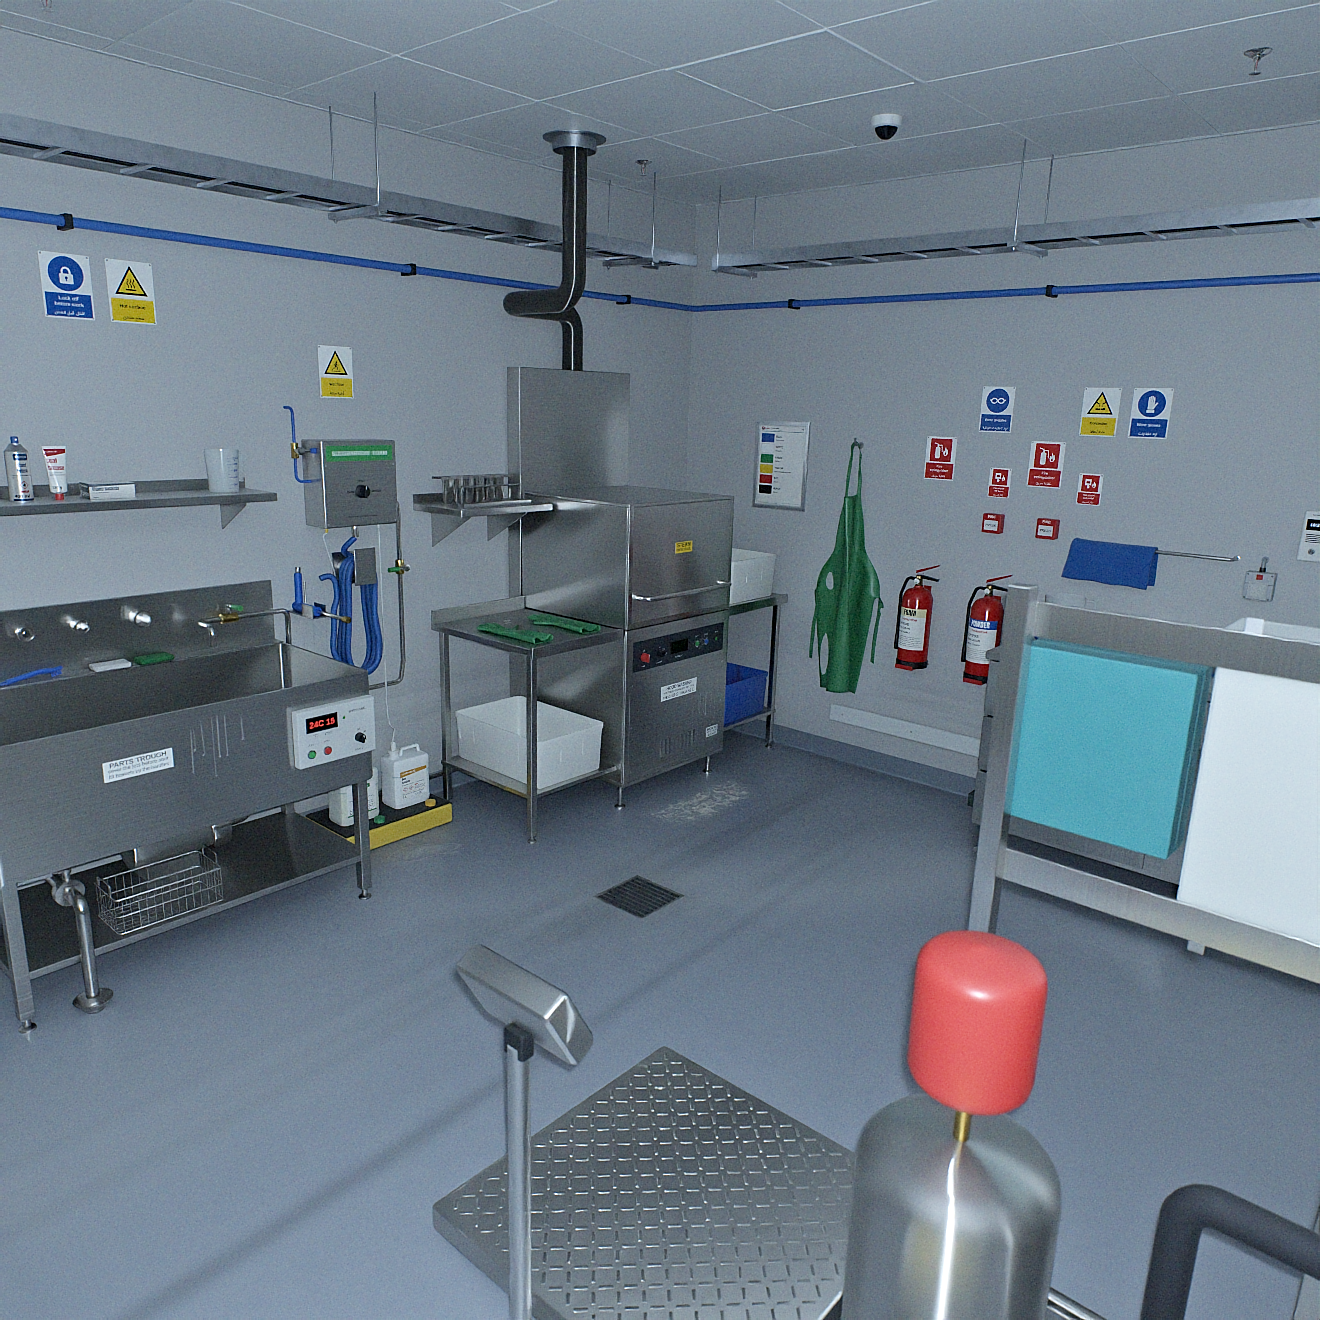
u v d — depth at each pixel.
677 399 5.585
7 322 3.146
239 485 3.794
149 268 3.422
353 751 3.531
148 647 3.635
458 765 4.539
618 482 5.203
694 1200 2.263
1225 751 1.574
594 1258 2.101
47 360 3.247
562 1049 1.665
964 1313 1.399
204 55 3.198
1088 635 1.673
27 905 3.279
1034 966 1.401
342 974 3.268
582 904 3.768
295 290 3.825
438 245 4.258
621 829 4.440
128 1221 2.275
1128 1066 2.917
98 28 2.984
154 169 3.222
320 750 3.430
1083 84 3.236
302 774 3.434
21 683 3.295
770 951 3.479
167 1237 2.235
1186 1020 3.148
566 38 2.959
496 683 4.965
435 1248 2.226
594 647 4.559
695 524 4.631
